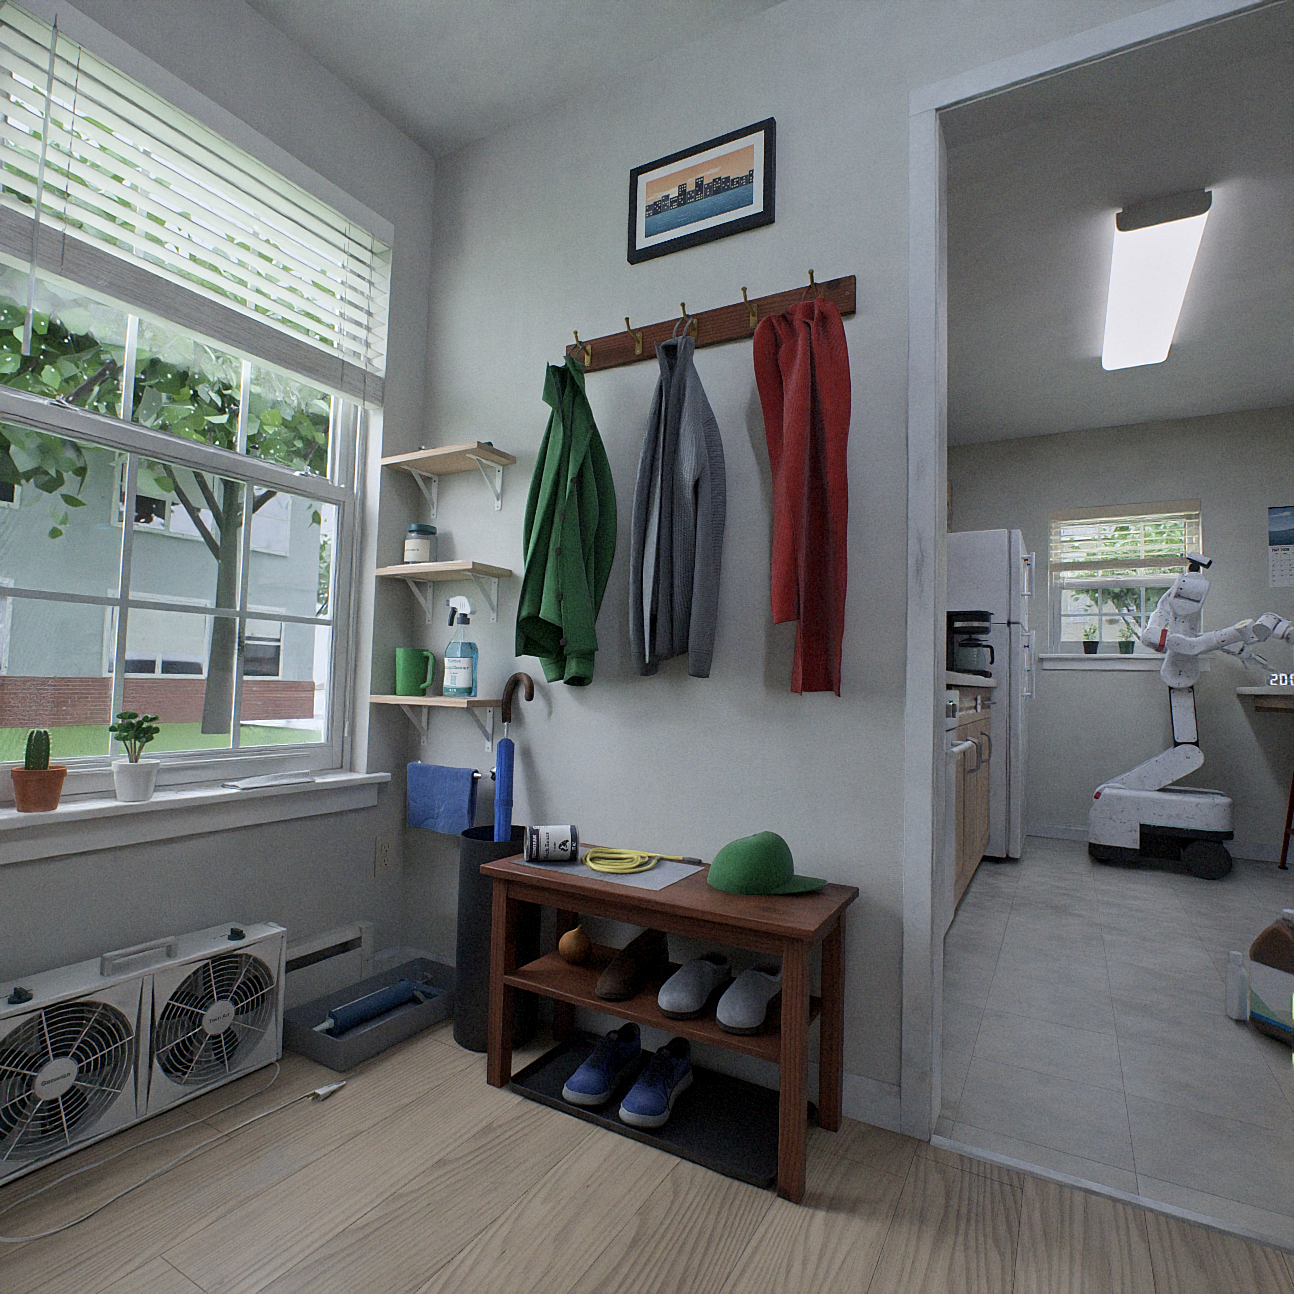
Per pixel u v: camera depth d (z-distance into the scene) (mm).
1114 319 2938
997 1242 1130
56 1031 1312
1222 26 1270
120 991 1333
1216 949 2475
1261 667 3795
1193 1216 1187
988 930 2629
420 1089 1517
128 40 1498
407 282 2151
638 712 1770
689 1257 1088
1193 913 2884
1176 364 3482
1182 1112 1495
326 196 1898
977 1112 1485
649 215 1815
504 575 1971
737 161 1701
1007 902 2985
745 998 1346
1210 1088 1589
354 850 1989
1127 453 4279
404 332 2141
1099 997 2065
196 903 1624
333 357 1932
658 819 1726
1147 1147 1376
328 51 1854
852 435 1549
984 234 2537
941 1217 1183
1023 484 4547
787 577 1467
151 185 1560
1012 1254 1106
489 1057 1545
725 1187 1245
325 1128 1374
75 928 1422
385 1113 1429
